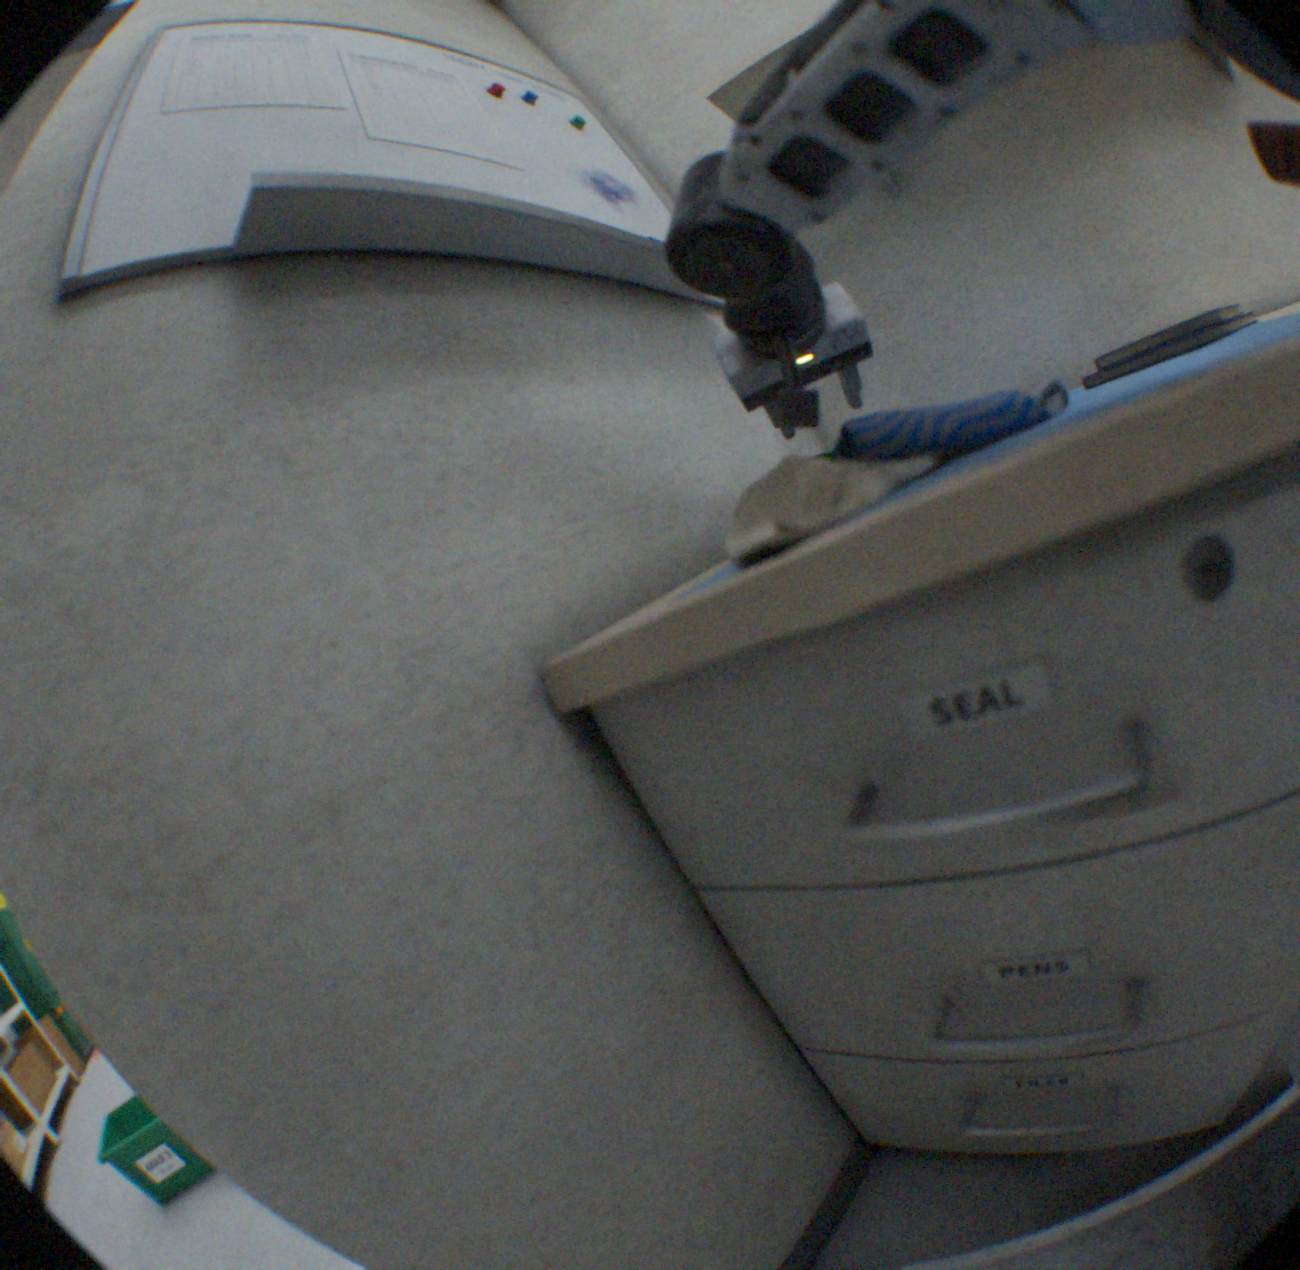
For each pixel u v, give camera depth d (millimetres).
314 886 187
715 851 316
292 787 195
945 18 72
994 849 209
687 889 350
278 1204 89
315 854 193
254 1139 105
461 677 278
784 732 252
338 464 251
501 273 390
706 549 486
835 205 187
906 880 244
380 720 238
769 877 299
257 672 196
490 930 243
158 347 166
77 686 123
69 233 90
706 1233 236
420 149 332
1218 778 132
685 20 548
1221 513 109
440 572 286
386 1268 99
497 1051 216
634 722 309
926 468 240
